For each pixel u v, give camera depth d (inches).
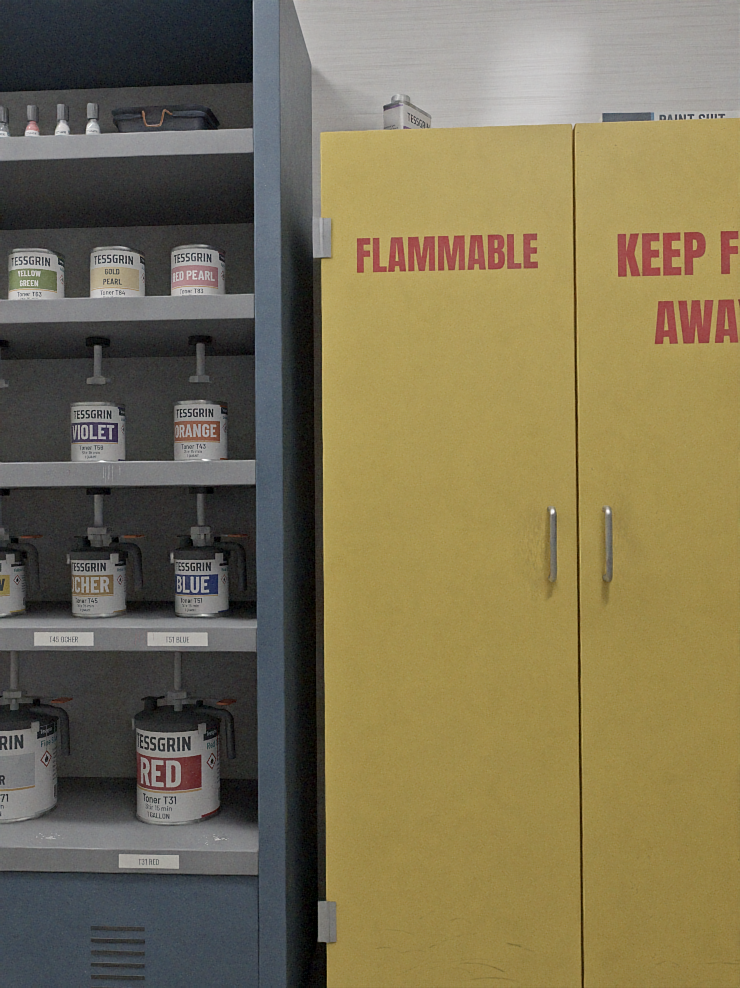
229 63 82.73
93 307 69.53
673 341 66.33
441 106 86.45
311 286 85.19
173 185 75.89
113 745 86.83
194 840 70.42
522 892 66.60
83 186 75.95
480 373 67.22
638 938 66.03
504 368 67.12
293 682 72.31
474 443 67.20
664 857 65.98
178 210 82.47
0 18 74.69
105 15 74.36
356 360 67.83
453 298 67.42
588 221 66.84
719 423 66.07
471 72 86.30
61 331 73.35
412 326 67.59
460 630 67.11
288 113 72.46
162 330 73.28
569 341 66.83
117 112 79.14
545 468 66.84
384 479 67.59
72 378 87.50
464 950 66.83
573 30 85.73
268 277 68.53
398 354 67.63
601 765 66.34
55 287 75.40
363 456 67.71
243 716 86.06
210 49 80.13
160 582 86.72
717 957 65.66
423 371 67.50
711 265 66.23
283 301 69.20
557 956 66.39
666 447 66.30
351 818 67.47
